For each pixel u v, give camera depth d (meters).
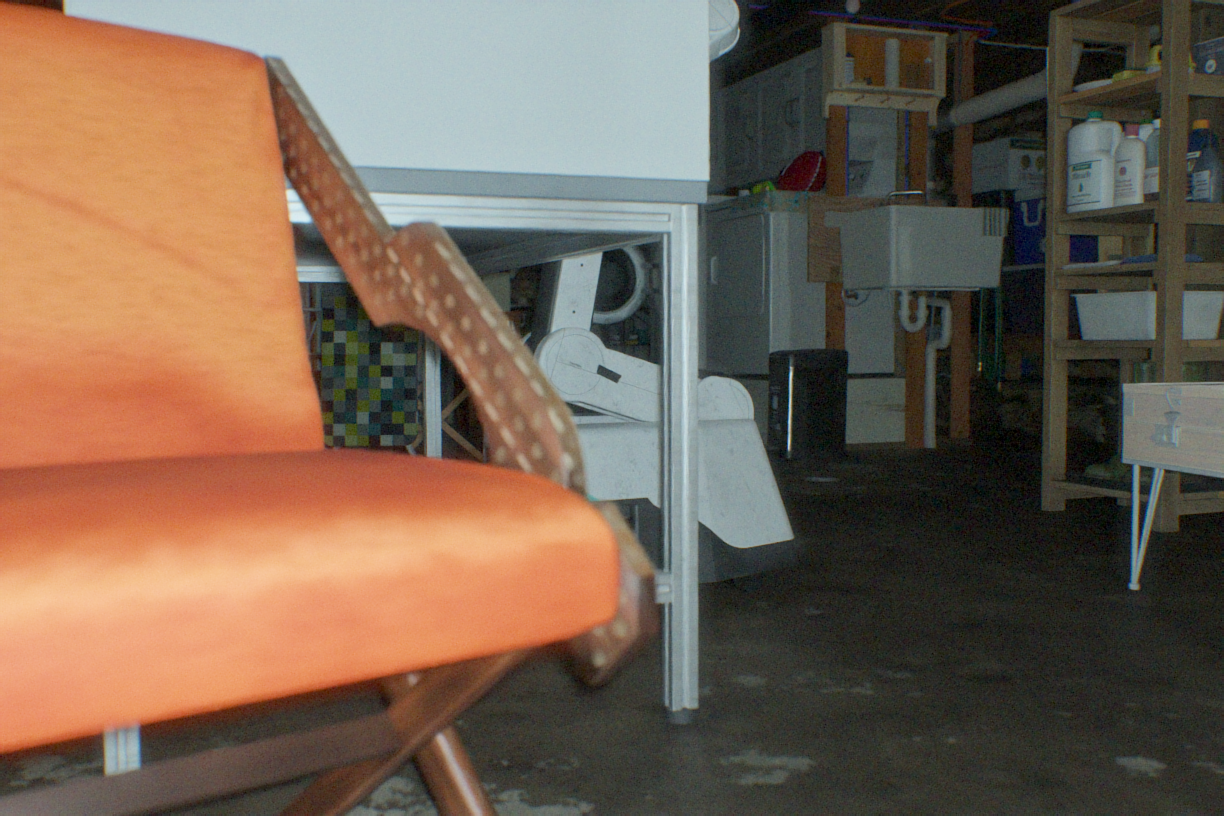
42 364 1.119
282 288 1.284
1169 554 3.136
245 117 1.304
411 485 0.901
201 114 1.273
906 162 5.977
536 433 0.994
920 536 3.438
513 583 0.849
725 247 6.449
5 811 0.939
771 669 2.079
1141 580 2.809
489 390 1.045
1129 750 1.665
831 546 3.284
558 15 1.649
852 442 5.991
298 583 0.754
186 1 1.487
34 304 1.126
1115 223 3.918
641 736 1.735
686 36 1.714
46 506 0.764
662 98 1.707
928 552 3.185
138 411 1.162
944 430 7.221
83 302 1.154
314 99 1.545
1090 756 1.642
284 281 1.287
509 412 1.023
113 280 1.175
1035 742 1.700
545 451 0.986
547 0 1.642
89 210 1.175
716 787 1.537
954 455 5.729
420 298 1.126
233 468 0.937
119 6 1.461
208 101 1.284
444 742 1.141
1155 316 3.551
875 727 1.769
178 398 1.186
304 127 1.295
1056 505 3.921
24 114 1.159
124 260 1.185
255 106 1.318
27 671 0.653
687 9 1.713
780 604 2.580
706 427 2.569
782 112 6.772
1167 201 3.427
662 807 1.473
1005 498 4.222
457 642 0.825
